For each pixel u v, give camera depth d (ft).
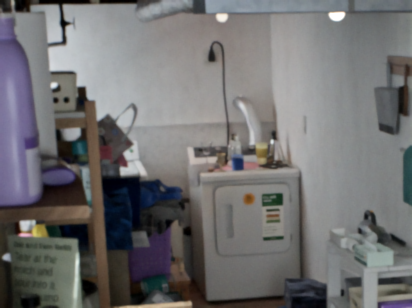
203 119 25.604
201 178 22.972
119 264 15.740
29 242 5.945
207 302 23.999
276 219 23.629
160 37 24.849
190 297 24.457
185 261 26.145
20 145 4.937
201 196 23.174
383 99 16.615
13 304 6.062
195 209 24.343
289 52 23.686
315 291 19.275
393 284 16.263
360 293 16.144
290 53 23.596
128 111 25.114
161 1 17.861
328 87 20.615
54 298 5.903
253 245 23.658
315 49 21.373
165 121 25.391
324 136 21.226
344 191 20.078
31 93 4.964
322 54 20.862
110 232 15.548
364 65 18.152
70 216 5.018
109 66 24.736
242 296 23.945
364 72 18.186
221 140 25.574
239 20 25.197
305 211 23.402
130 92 25.010
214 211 23.326
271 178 23.390
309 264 23.436
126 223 15.566
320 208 22.034
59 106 11.920
